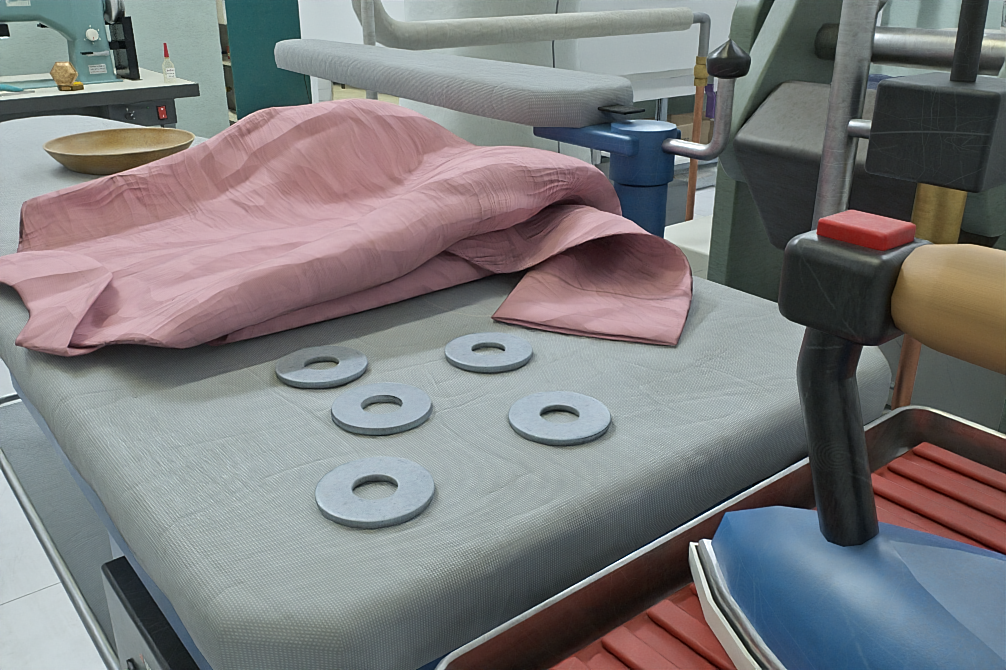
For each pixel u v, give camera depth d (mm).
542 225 621
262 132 714
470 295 576
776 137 722
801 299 268
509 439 405
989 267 232
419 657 322
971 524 385
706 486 407
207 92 3350
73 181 868
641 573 352
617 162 697
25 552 1829
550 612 323
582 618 336
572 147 1592
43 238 643
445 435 409
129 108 2659
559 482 372
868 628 260
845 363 276
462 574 325
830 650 268
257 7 5880
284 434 410
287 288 485
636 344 504
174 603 340
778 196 760
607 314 531
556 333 518
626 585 348
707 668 313
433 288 567
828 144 585
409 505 350
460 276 579
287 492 366
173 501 360
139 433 411
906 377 579
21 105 2465
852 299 255
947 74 539
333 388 453
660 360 484
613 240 617
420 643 319
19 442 1137
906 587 265
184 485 371
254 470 381
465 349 487
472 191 558
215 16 3285
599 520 364
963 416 849
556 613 325
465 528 343
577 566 362
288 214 677
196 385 457
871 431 443
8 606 1678
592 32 1390
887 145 523
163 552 339
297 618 299
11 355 521
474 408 433
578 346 501
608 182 642
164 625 555
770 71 765
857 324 255
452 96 789
